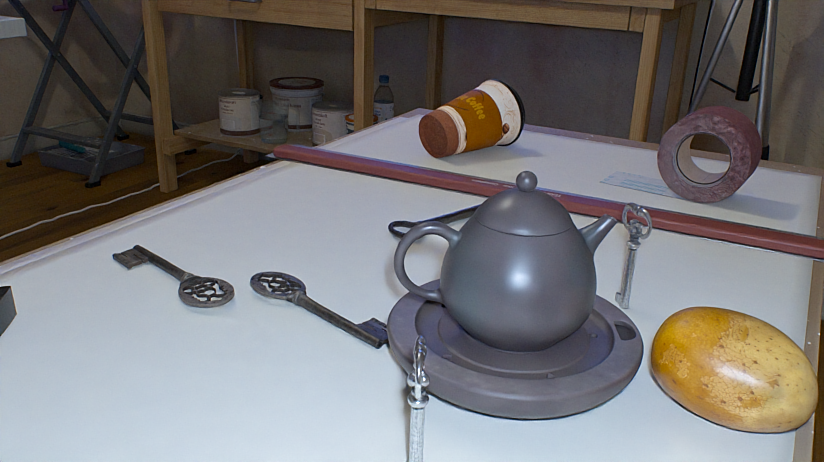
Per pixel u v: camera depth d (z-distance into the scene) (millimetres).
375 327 482
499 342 403
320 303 521
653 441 388
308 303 504
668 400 424
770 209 740
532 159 880
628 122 2575
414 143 930
